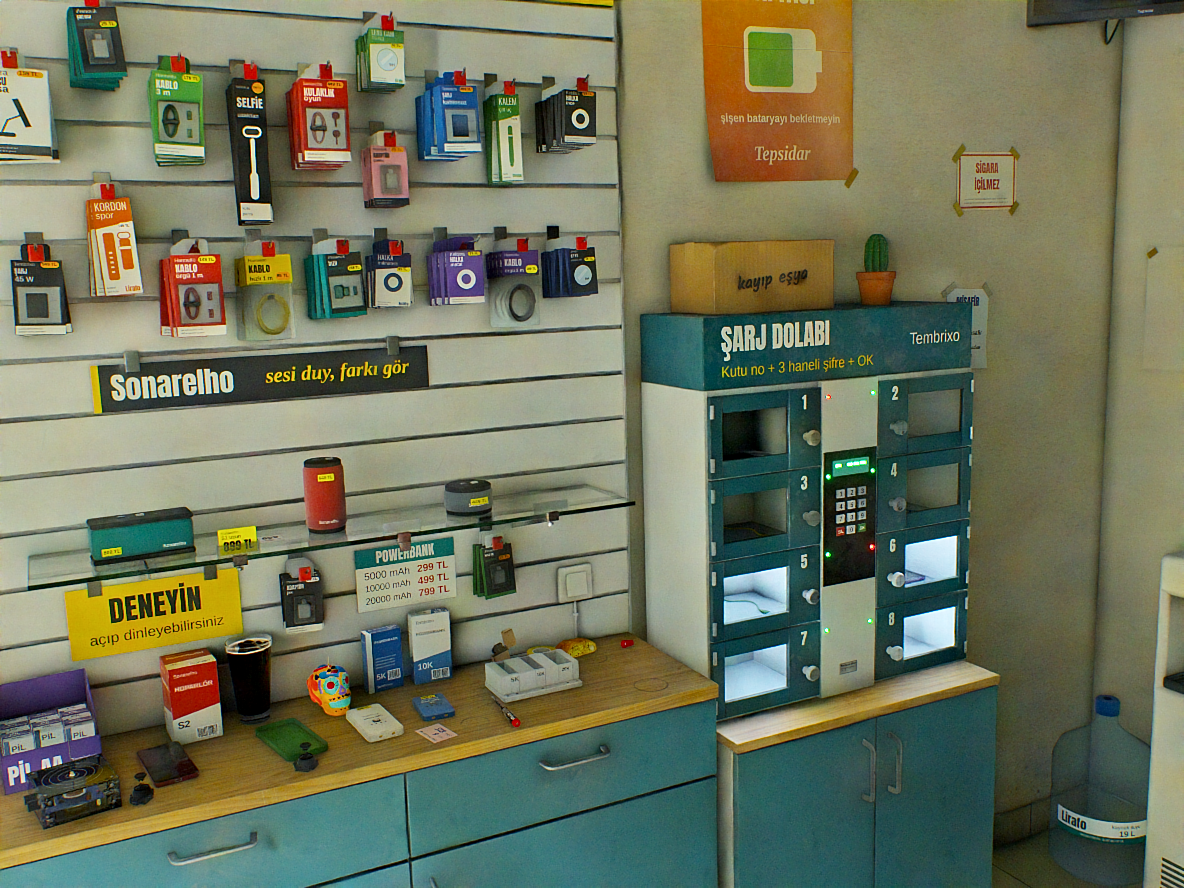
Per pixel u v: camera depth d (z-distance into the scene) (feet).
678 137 7.916
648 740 6.987
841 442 7.779
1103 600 10.623
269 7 6.486
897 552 8.160
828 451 7.736
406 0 6.843
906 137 8.861
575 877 6.873
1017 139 9.410
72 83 6.038
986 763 8.449
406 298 6.805
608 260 7.719
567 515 7.841
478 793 6.484
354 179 6.844
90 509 6.406
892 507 8.078
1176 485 9.809
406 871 6.338
